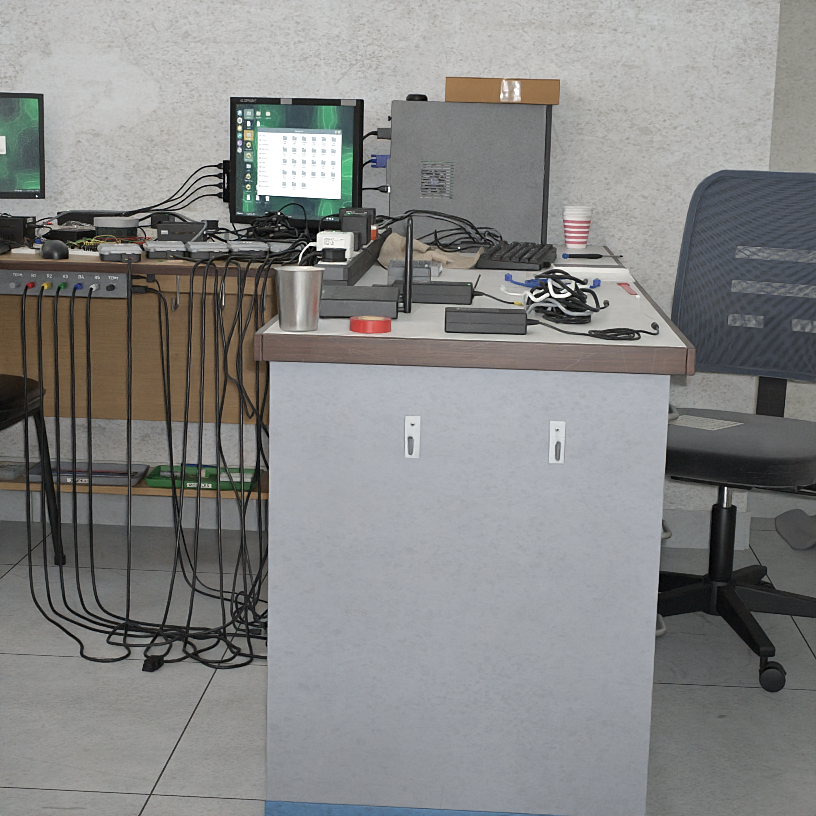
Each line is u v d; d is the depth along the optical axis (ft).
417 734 7.179
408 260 7.320
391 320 7.374
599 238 12.463
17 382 11.330
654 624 7.014
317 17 12.274
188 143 12.518
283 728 7.213
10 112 12.149
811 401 13.755
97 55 12.432
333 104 11.771
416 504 6.976
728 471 9.498
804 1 13.130
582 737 7.134
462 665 7.104
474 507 6.963
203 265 10.572
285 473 6.986
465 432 6.902
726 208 11.091
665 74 12.196
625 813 7.190
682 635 10.629
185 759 8.361
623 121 12.282
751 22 12.084
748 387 12.614
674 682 9.720
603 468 6.894
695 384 12.635
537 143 11.928
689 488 12.798
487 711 7.138
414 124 11.857
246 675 9.647
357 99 11.660
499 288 8.953
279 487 7.000
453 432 6.905
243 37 12.337
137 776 8.130
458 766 7.196
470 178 11.954
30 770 8.169
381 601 7.070
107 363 12.579
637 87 12.227
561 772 7.172
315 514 7.013
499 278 9.540
